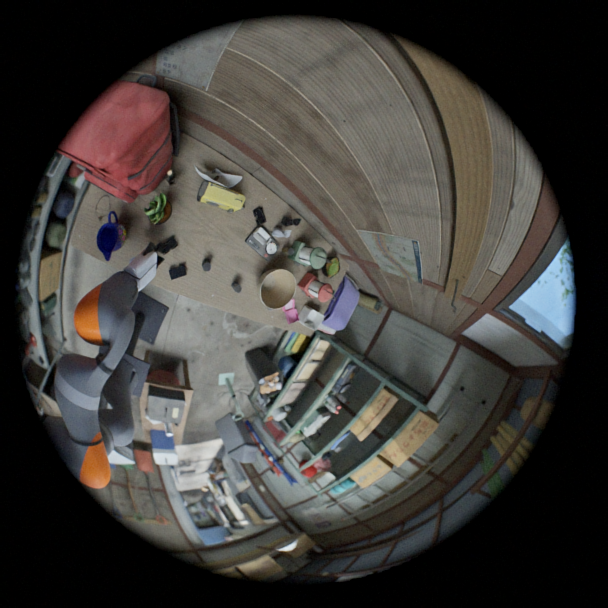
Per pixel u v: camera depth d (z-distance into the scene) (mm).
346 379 1434
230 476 1968
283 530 737
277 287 811
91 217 200
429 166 169
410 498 485
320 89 117
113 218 279
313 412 1468
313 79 96
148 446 1175
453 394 862
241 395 2093
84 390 82
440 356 1109
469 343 880
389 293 1181
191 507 3008
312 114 189
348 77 72
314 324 1074
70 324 444
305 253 723
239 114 221
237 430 1806
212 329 1513
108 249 281
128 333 227
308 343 2190
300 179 466
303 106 172
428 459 691
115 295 208
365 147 225
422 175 202
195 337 1424
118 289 222
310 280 863
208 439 2031
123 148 73
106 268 689
